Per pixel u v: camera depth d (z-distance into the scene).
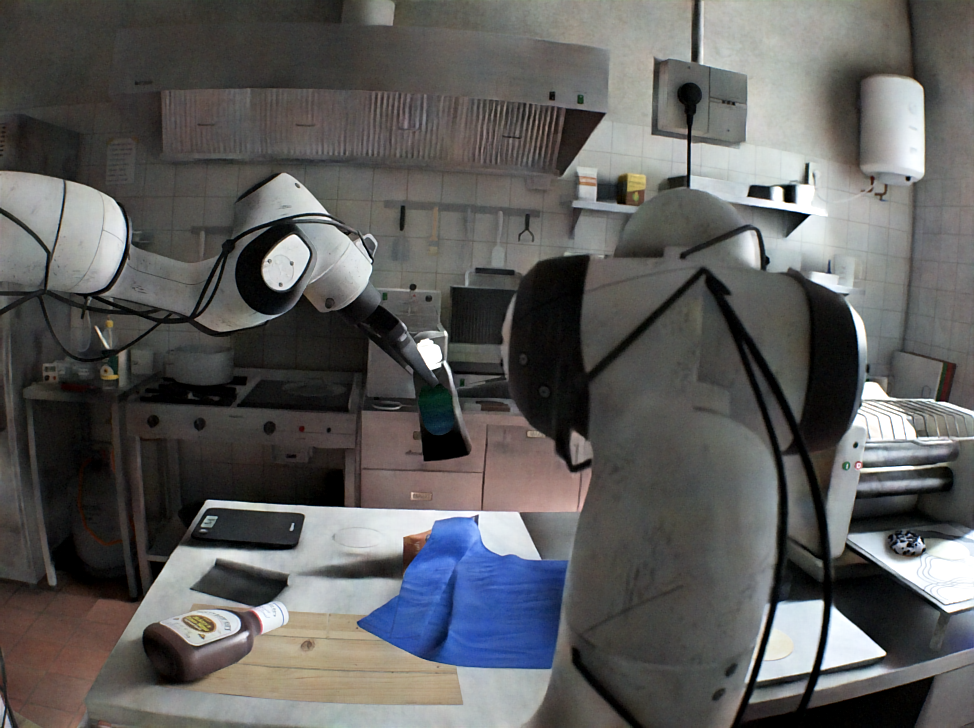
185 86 2.116
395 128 2.959
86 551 2.613
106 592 2.558
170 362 2.981
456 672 0.945
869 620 1.092
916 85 2.897
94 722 0.817
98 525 2.606
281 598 1.111
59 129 2.475
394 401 2.681
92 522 2.595
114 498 2.648
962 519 1.330
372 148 2.959
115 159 2.789
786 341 0.354
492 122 2.878
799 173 3.271
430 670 0.945
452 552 1.310
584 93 2.321
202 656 0.819
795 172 3.267
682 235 0.441
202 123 2.824
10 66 2.606
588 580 0.329
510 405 2.657
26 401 2.339
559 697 0.353
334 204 2.983
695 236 0.439
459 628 1.047
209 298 0.732
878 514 1.480
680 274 0.379
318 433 2.550
